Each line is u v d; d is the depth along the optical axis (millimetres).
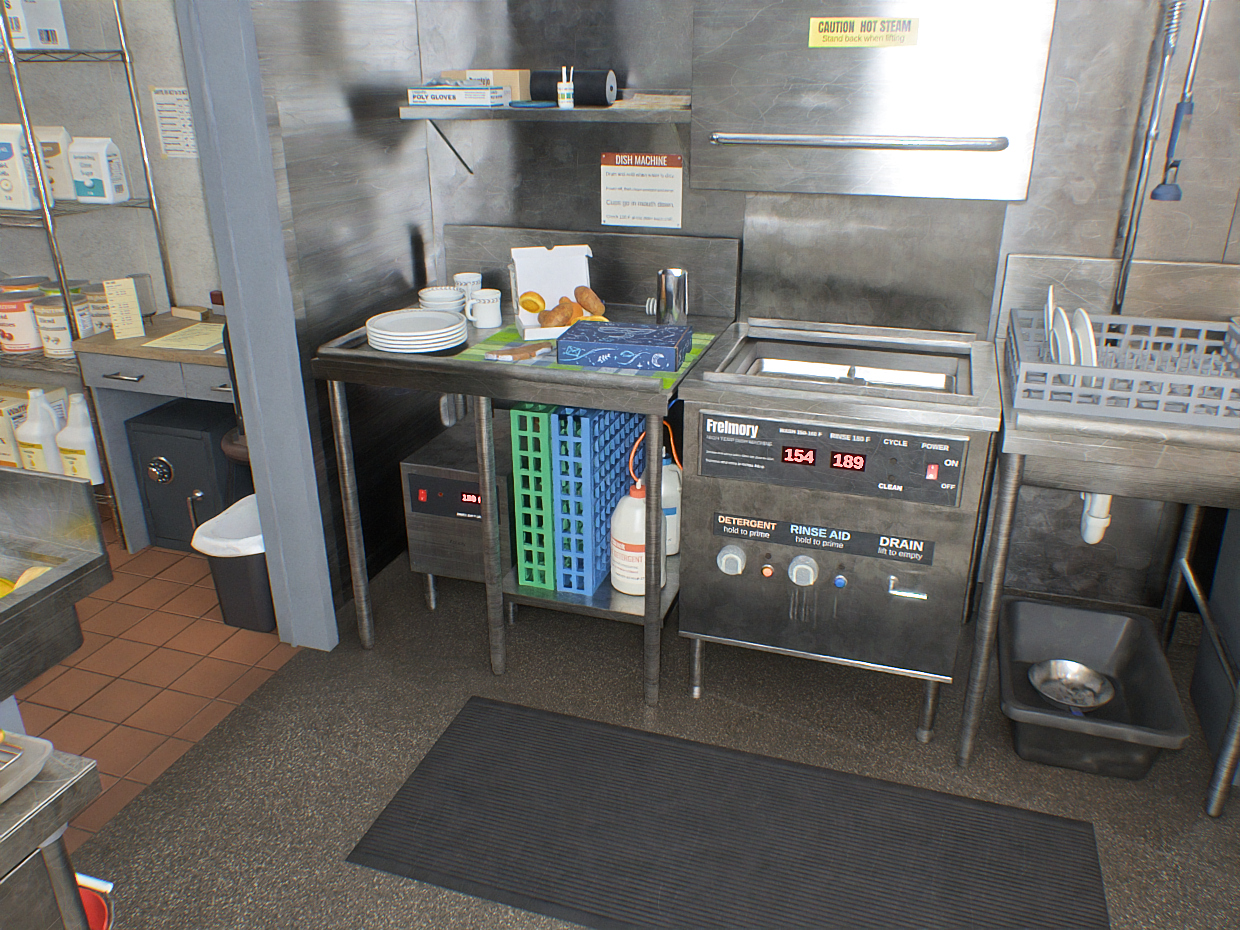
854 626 2269
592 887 1942
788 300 2650
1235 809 2144
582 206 2833
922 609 2198
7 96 3332
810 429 2100
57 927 971
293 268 2377
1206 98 2261
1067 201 2432
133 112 3141
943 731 2397
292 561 2646
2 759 989
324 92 2415
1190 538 2545
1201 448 1828
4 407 3374
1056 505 2724
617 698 2526
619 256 2802
